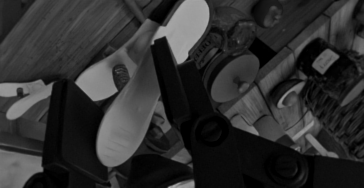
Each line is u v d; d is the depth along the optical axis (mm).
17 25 246
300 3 480
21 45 263
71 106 86
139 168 264
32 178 69
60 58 302
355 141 500
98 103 290
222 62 349
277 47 471
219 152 59
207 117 66
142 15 303
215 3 372
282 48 465
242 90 370
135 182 243
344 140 529
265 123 581
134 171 265
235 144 59
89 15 284
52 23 266
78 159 78
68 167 74
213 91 374
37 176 70
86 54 320
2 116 1131
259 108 550
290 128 772
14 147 423
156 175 241
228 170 56
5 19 368
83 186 78
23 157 435
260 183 59
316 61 435
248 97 481
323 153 999
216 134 62
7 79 281
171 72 75
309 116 863
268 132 567
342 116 504
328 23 442
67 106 83
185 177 244
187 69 85
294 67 497
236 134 66
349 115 488
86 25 291
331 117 533
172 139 517
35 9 245
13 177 457
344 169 55
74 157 77
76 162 77
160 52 82
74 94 91
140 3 308
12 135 441
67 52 302
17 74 284
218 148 60
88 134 92
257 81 463
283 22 484
